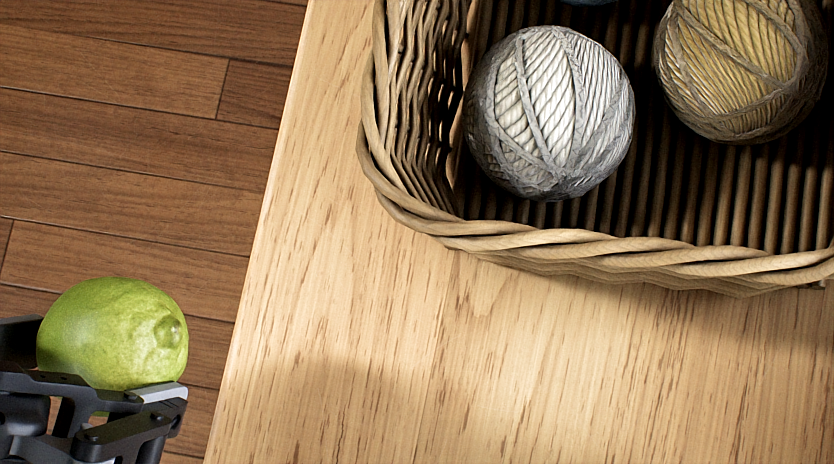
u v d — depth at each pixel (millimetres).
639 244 882
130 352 883
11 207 1851
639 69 1015
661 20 972
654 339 981
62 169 1857
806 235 981
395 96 935
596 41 1022
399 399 985
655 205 993
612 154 959
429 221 896
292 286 1008
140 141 1857
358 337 997
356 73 1038
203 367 1788
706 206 990
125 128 1863
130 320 884
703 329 980
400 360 991
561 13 1029
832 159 991
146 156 1852
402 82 945
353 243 1011
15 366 829
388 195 902
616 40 1022
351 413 986
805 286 977
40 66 1890
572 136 941
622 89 954
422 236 1009
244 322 1005
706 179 994
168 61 1878
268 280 1010
